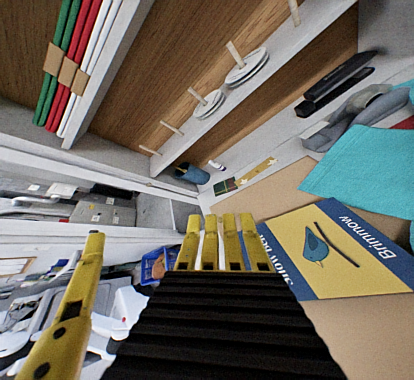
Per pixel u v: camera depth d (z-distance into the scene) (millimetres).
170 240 1488
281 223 261
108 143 368
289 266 227
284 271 229
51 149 254
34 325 1321
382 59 283
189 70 285
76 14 149
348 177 238
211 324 58
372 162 226
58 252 1082
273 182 328
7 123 233
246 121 411
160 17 222
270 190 325
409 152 203
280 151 350
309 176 279
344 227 204
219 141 455
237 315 60
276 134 380
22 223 984
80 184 3387
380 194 205
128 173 343
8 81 249
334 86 297
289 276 222
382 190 205
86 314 75
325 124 245
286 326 55
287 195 295
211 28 242
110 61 181
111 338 1142
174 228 1933
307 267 213
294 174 304
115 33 162
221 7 225
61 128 243
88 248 120
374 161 224
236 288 76
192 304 67
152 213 2562
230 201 389
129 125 356
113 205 2899
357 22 272
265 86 339
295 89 359
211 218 162
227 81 269
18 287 1874
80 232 1031
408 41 244
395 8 224
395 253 166
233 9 229
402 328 156
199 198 484
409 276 154
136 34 229
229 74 276
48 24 207
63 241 935
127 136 380
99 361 1407
